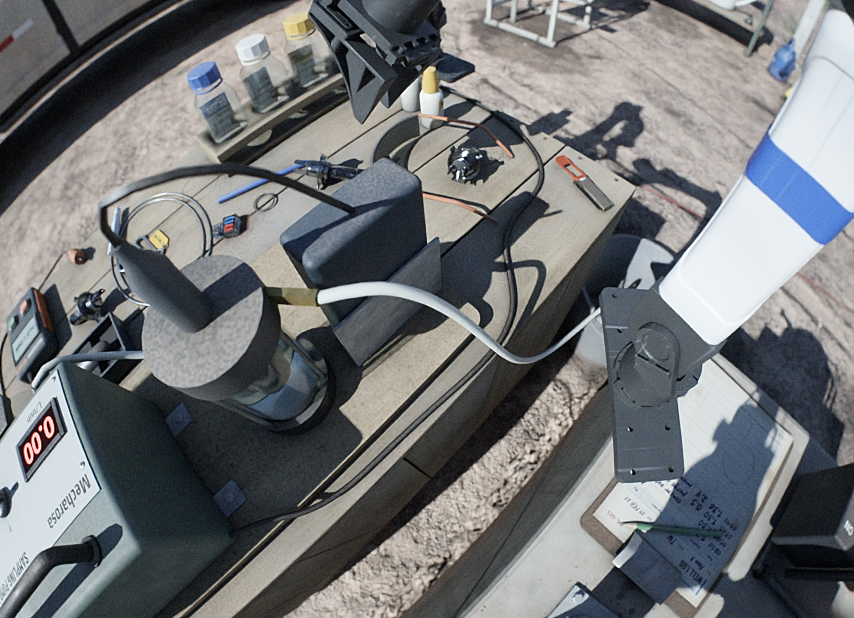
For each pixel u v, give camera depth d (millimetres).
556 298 463
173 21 2587
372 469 326
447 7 2063
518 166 490
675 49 1832
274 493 300
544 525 429
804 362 921
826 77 81
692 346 222
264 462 313
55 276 454
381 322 330
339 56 302
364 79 314
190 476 286
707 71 1721
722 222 168
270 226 462
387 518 674
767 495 399
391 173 253
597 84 1587
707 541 383
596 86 1578
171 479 254
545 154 500
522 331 405
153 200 507
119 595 169
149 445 263
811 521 301
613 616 355
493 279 411
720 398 471
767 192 135
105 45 1587
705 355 215
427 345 360
